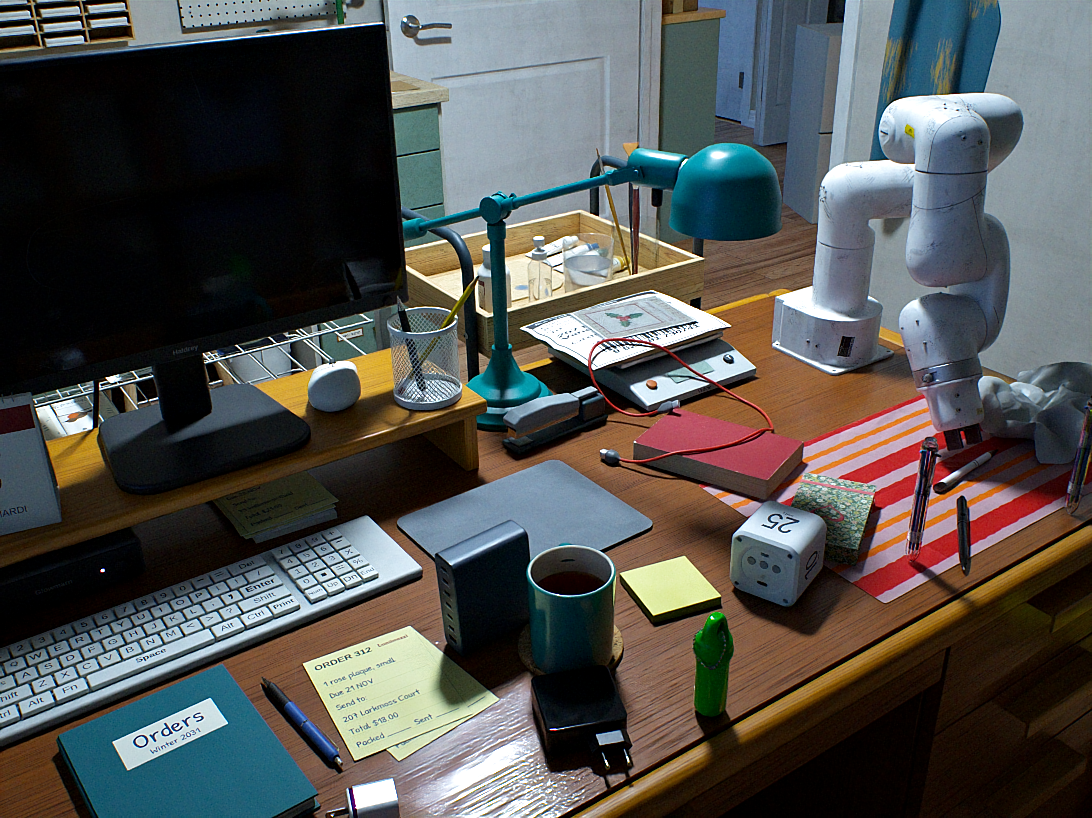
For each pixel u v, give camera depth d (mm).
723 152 1100
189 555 1162
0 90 959
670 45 3991
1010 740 1295
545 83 3584
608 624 954
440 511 1223
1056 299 2683
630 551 1152
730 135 6018
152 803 834
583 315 1550
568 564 993
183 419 1217
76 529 1043
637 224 1721
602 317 1542
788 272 4032
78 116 1003
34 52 2846
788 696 951
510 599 1010
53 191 1015
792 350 1587
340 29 1115
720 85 6323
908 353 1294
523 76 3531
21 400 1022
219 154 1091
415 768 882
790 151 4703
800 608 1060
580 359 1438
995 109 1271
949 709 1166
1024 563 1121
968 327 1264
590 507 1224
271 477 1144
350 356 3037
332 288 1219
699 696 916
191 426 1201
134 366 1122
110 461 1136
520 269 1878
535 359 3375
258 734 898
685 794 878
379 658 1003
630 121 3826
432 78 3359
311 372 1351
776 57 5541
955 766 1231
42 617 1070
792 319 1570
